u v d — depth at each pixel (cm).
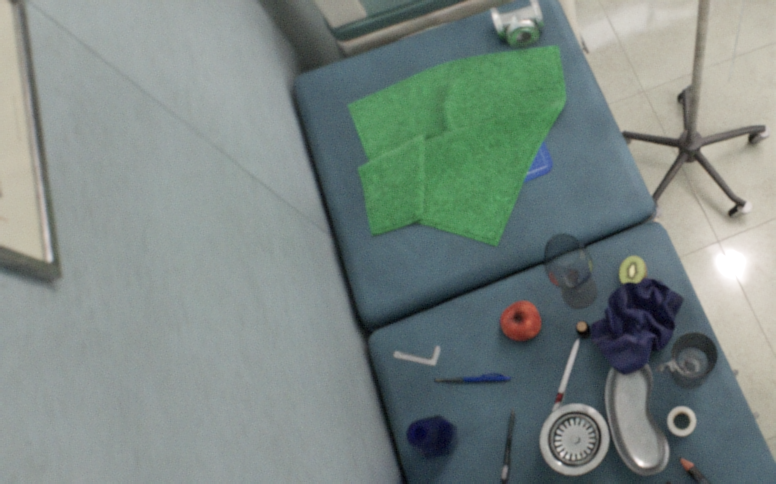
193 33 104.8
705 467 112.7
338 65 140.3
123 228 68.0
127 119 76.8
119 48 81.2
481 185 129.9
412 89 137.5
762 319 193.7
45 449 48.8
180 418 65.0
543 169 131.4
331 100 137.3
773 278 197.9
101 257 63.0
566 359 119.0
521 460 113.2
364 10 143.4
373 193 129.2
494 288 123.9
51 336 53.5
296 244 111.8
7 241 52.1
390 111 135.9
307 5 191.8
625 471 112.5
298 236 114.1
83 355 56.0
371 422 112.9
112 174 69.8
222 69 110.5
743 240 202.0
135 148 76.0
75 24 74.1
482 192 129.4
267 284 95.2
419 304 124.0
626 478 112.2
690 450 113.6
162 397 63.6
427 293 123.7
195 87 97.7
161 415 62.5
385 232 127.4
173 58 94.5
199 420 67.7
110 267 63.7
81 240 61.3
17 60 61.5
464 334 120.6
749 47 225.5
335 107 136.7
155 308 68.0
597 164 132.0
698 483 109.2
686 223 204.0
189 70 98.0
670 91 219.8
